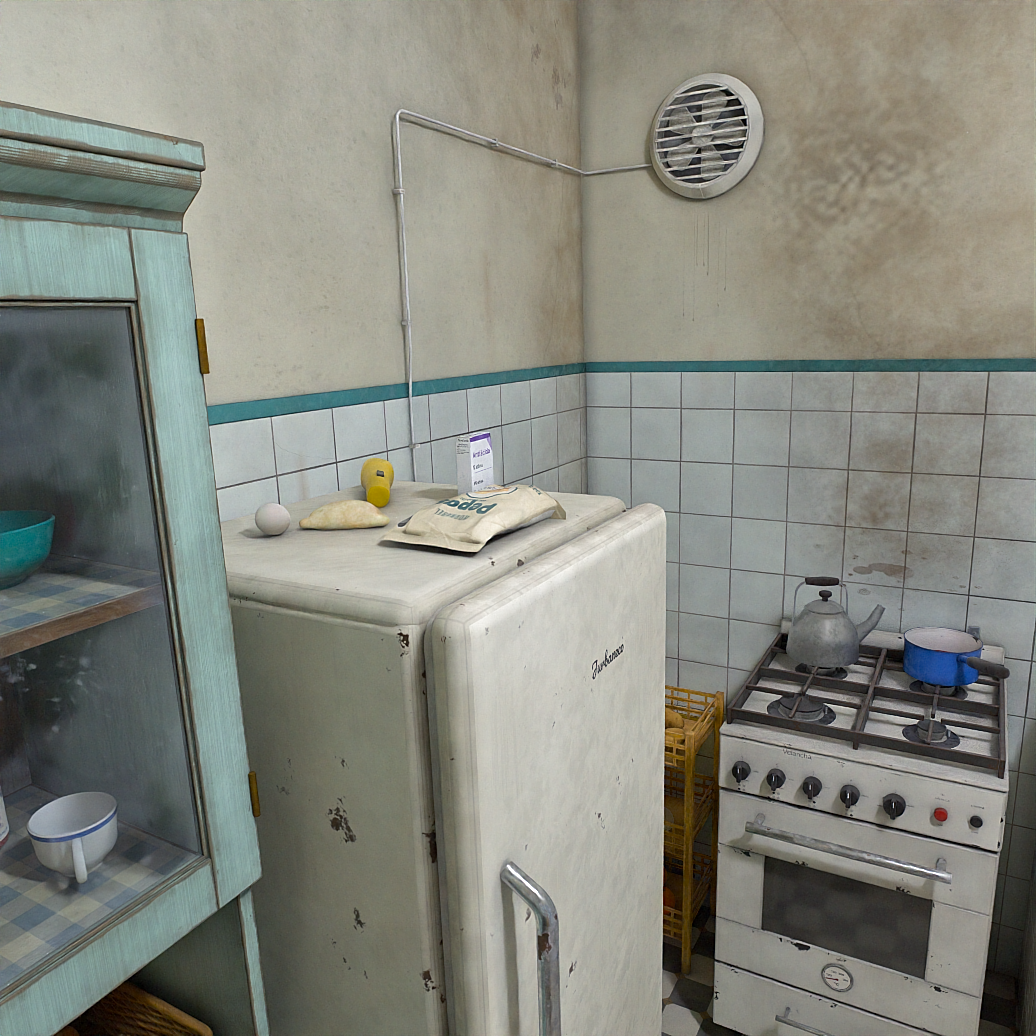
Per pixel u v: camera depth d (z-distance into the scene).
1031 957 1.907
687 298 2.243
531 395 2.154
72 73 1.046
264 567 0.953
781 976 1.873
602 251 2.333
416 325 1.717
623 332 2.353
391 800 0.884
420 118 1.639
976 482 1.984
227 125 1.262
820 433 2.139
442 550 1.002
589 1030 1.153
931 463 2.024
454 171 1.788
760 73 2.036
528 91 2.030
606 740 1.117
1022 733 2.049
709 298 2.214
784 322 2.133
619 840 1.194
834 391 2.100
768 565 2.280
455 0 1.740
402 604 0.833
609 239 2.316
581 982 1.112
